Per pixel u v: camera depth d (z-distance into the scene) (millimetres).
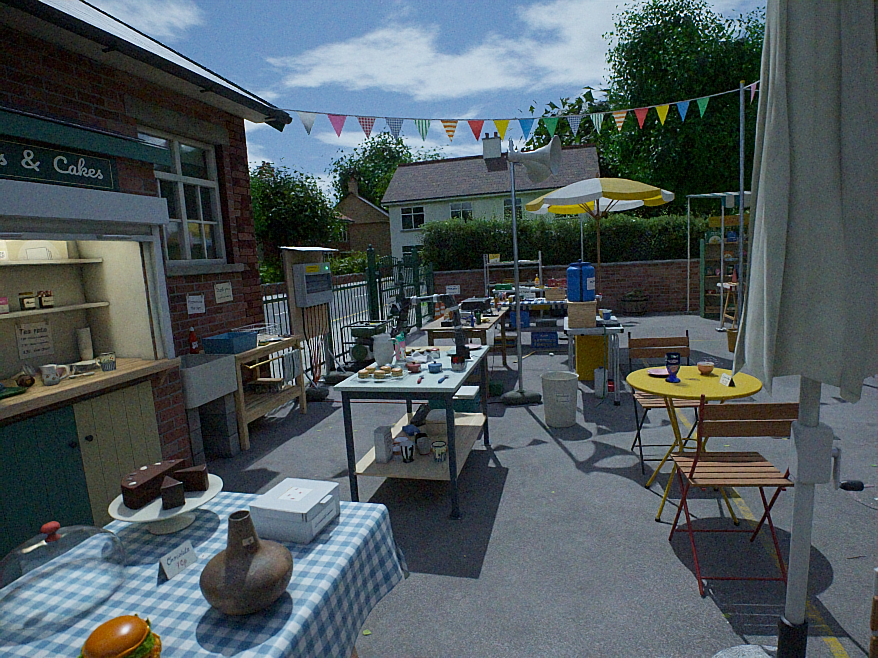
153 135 3972
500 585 2177
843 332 1124
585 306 4568
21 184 2123
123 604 1053
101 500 2633
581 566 2272
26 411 2190
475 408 4161
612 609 1980
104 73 3400
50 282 2991
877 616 826
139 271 2990
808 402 1295
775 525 2477
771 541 2346
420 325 10557
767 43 1264
